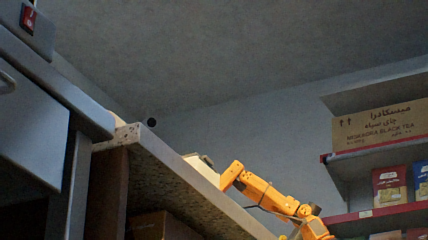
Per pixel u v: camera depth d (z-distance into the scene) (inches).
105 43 194.37
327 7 182.28
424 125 176.70
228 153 206.28
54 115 51.03
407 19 184.88
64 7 184.65
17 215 57.51
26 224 56.90
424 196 170.39
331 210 189.50
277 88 206.81
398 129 178.65
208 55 196.90
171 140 214.75
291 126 201.92
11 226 57.36
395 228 176.63
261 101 208.09
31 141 48.90
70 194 52.63
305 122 200.77
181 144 213.01
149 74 203.57
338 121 185.13
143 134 56.24
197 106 214.06
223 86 206.73
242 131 207.04
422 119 177.38
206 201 62.15
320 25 187.15
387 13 183.43
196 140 211.60
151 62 199.69
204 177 61.79
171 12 184.92
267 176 199.43
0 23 49.35
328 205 190.25
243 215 65.62
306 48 193.85
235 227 65.46
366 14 183.83
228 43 193.10
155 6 183.47
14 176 48.68
